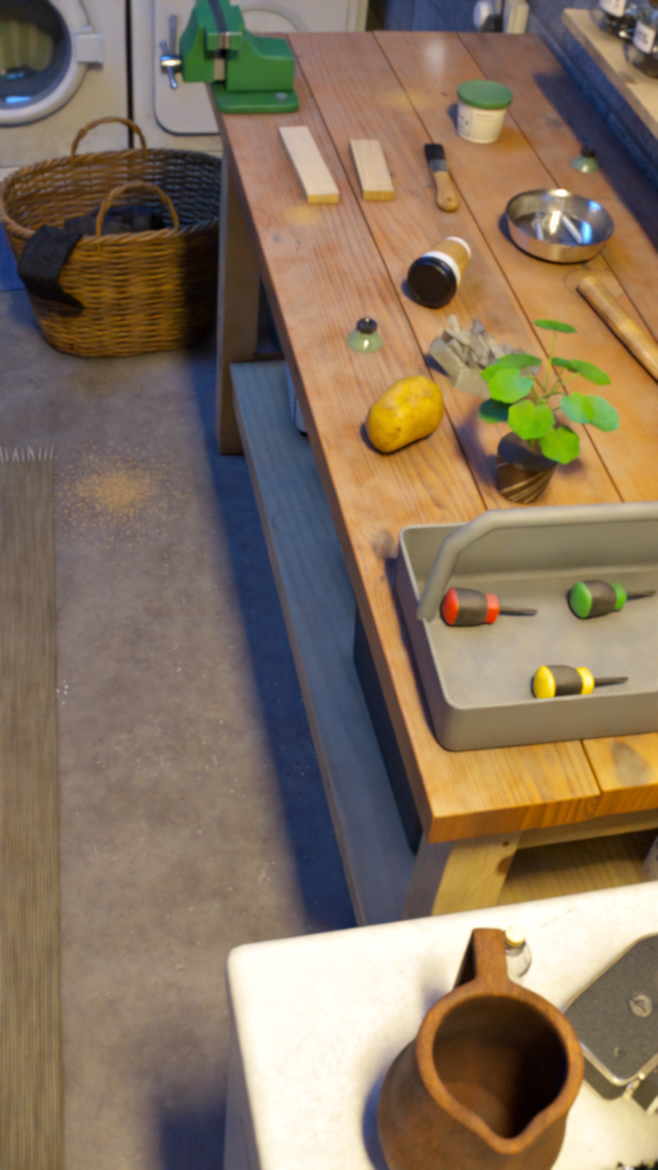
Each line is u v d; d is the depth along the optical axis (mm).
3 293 3018
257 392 2438
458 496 1337
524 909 1044
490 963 822
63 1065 1768
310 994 977
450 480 1353
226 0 1884
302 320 1530
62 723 2174
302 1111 913
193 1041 1809
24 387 2780
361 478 1343
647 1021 939
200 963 1894
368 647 1856
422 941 1016
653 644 1209
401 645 1189
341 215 1706
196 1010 1842
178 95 3140
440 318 1557
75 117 3159
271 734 2195
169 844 2030
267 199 1720
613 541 1249
